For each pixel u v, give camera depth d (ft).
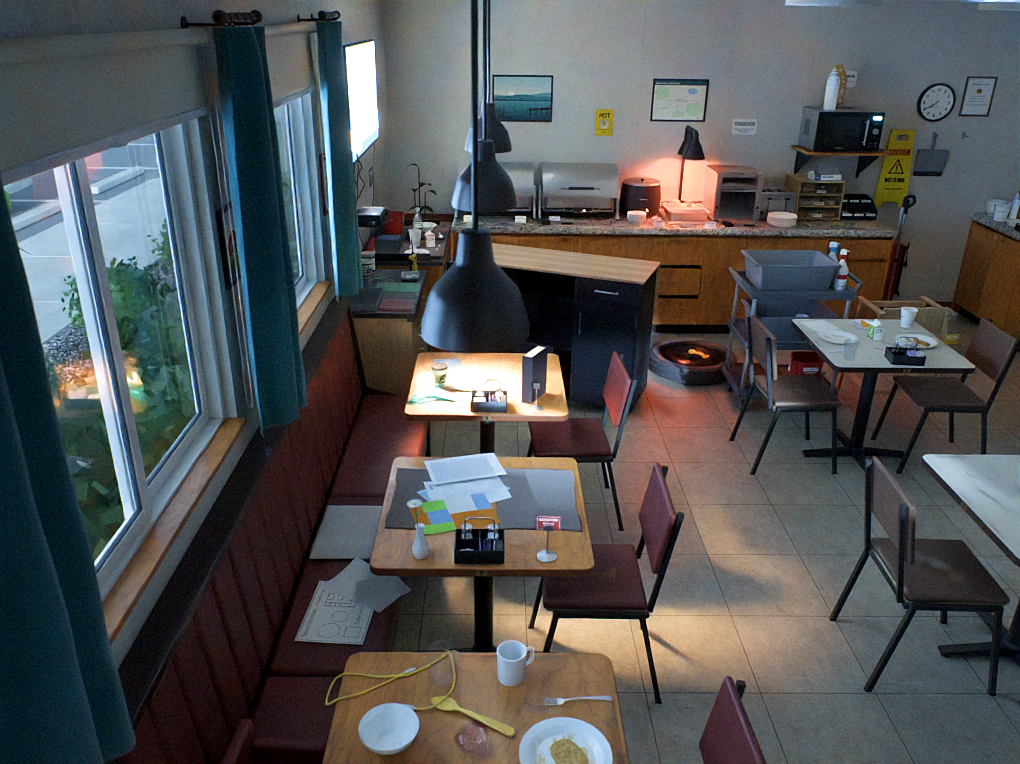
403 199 23.199
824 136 21.255
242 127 8.468
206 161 8.409
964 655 11.323
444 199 23.209
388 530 9.687
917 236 23.757
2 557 4.244
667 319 22.355
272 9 10.819
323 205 14.025
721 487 15.375
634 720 10.283
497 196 8.359
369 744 6.745
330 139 13.205
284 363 9.566
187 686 7.079
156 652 6.656
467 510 10.072
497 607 12.199
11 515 4.159
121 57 6.358
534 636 11.643
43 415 4.476
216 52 7.990
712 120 22.407
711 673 11.033
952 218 23.554
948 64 21.881
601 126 22.436
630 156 22.775
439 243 19.025
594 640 11.584
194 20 8.045
